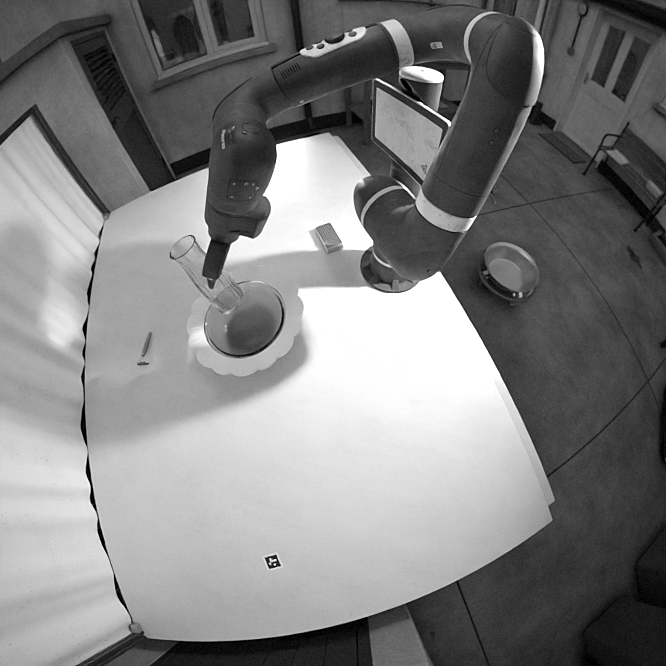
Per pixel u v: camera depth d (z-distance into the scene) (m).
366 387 0.767
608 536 0.953
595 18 1.096
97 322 0.921
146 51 1.347
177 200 1.184
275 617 0.509
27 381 0.553
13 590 0.201
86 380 0.819
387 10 1.617
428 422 0.715
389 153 0.580
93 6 0.760
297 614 0.513
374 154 2.406
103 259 1.069
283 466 0.690
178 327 0.884
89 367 0.840
